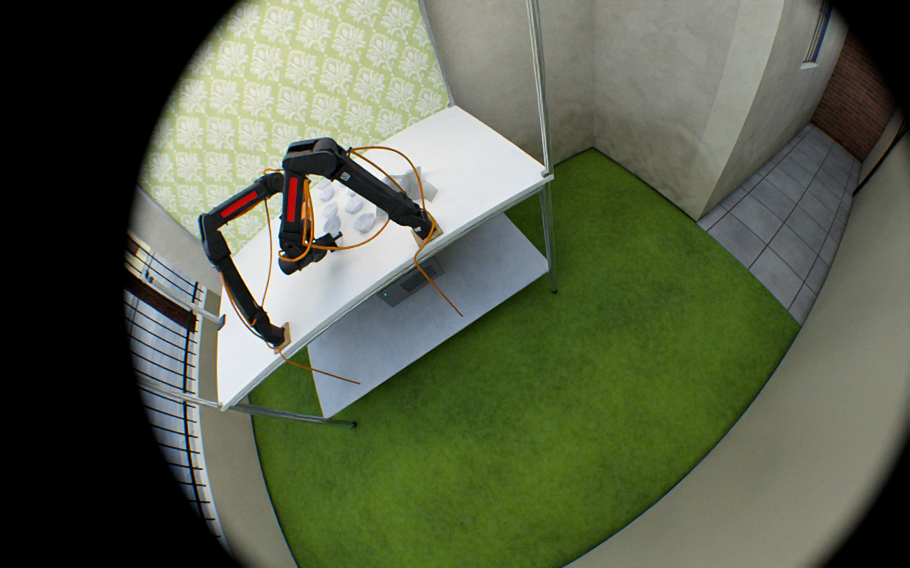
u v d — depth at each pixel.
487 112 1.499
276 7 0.420
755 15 0.608
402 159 1.032
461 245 1.571
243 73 0.513
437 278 1.478
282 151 0.855
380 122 1.080
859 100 1.557
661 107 1.423
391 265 0.751
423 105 1.149
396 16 0.751
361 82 0.887
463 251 1.547
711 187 1.472
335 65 0.761
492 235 1.579
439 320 1.351
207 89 0.430
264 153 0.798
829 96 1.957
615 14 1.174
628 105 1.633
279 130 0.785
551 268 1.359
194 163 0.559
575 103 1.803
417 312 1.388
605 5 1.170
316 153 0.417
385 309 1.420
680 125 1.393
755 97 0.905
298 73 0.681
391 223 0.840
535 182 0.846
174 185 0.520
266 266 0.854
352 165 0.507
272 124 0.746
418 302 1.417
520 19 1.122
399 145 1.102
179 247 0.729
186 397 0.422
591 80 1.704
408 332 1.336
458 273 1.477
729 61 0.879
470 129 1.073
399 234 0.809
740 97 0.961
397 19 0.764
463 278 1.458
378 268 0.753
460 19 0.980
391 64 0.907
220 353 0.672
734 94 0.978
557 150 2.078
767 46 0.671
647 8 0.997
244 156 0.734
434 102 1.170
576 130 2.021
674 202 1.839
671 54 1.111
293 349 0.670
